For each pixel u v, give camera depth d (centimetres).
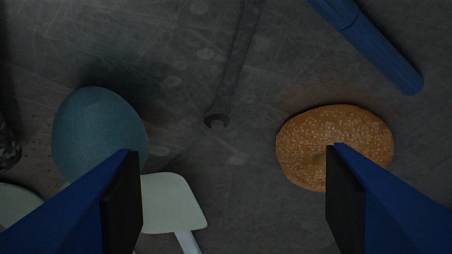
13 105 34.0
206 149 38.4
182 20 29.0
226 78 32.0
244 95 34.0
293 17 29.1
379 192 9.6
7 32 29.4
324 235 49.5
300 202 44.7
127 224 11.4
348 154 12.0
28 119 35.1
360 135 33.7
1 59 30.9
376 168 11.0
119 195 10.7
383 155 35.4
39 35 29.6
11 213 42.4
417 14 29.3
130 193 11.8
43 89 32.9
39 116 34.9
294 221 47.2
